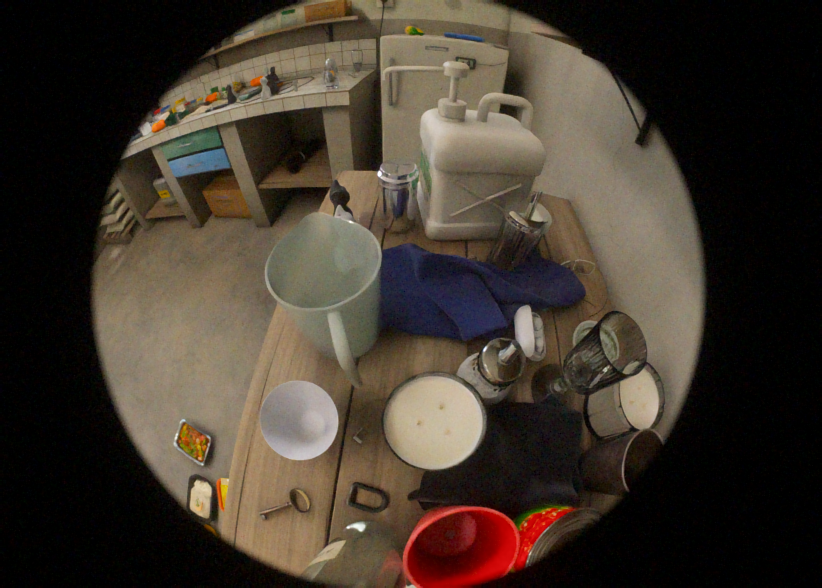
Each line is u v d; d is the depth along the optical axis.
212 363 1.100
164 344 1.132
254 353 1.146
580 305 0.417
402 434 0.242
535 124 0.790
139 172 1.421
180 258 1.498
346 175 0.623
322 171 1.419
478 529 0.224
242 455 0.278
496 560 0.160
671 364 0.241
